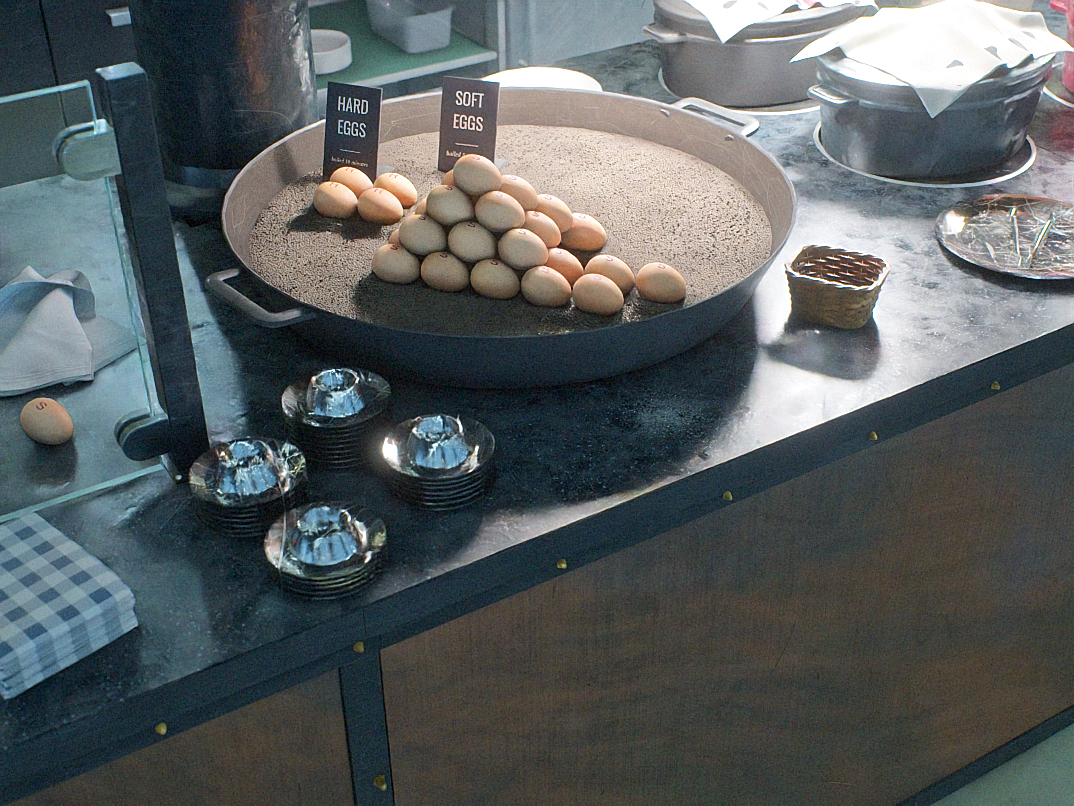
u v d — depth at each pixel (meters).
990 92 1.874
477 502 1.356
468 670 1.386
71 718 1.128
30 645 1.138
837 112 1.936
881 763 1.926
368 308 1.559
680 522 1.444
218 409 1.493
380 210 1.701
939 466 1.658
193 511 1.349
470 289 1.574
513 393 1.513
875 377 1.531
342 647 1.243
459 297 1.561
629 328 1.446
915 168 1.931
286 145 1.840
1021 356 1.594
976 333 1.605
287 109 1.853
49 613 1.167
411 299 1.574
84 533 1.323
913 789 2.013
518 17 3.475
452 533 1.317
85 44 2.948
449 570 1.273
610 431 1.452
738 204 1.767
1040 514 1.837
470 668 1.386
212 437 1.451
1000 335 1.601
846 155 1.963
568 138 1.943
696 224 1.722
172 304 1.304
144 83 1.193
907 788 2.002
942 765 2.026
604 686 1.515
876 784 1.947
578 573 1.405
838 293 1.584
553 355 1.452
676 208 1.761
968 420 1.645
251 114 1.825
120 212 1.888
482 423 1.466
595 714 1.530
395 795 1.417
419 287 1.580
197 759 1.250
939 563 1.761
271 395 1.515
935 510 1.699
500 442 1.438
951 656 1.889
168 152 1.872
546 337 1.423
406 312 1.552
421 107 1.963
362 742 1.345
